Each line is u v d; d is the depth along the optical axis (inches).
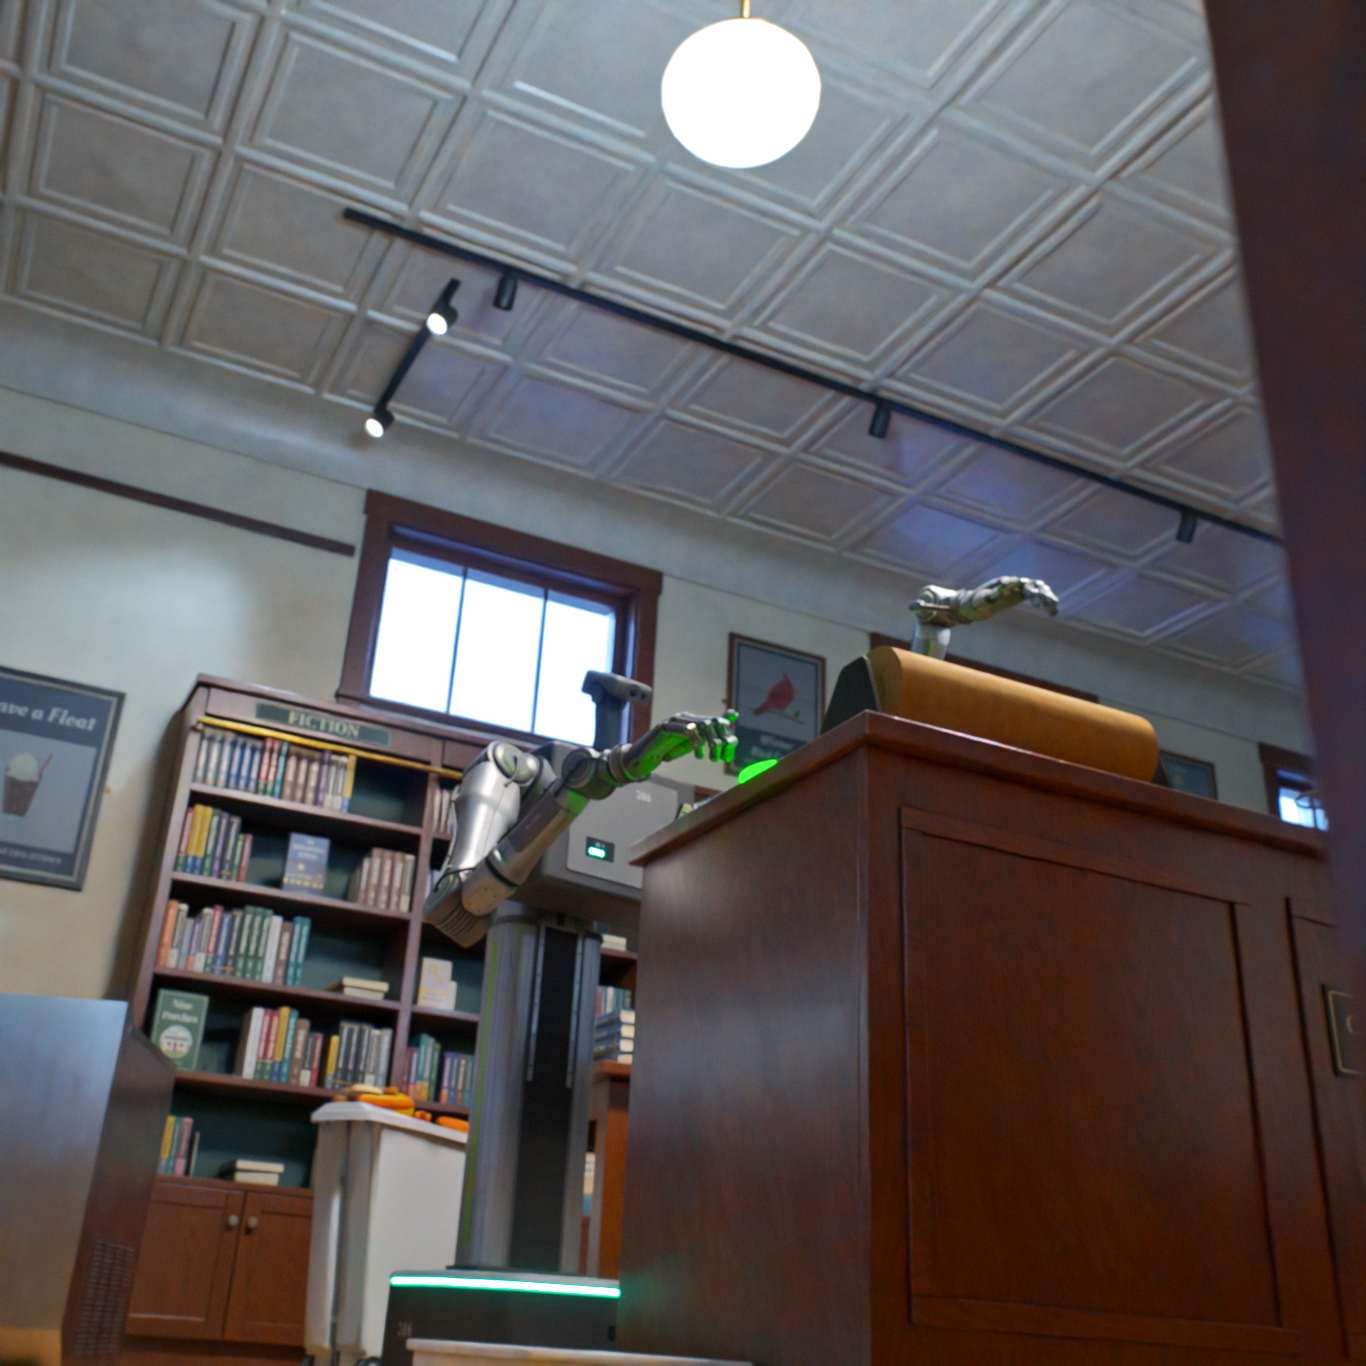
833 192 188.07
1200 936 80.39
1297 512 16.41
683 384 226.78
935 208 189.87
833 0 162.04
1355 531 15.62
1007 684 84.15
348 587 235.86
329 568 235.62
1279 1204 75.54
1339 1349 74.21
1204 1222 73.45
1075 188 185.32
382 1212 135.91
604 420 238.35
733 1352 72.89
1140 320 207.00
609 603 261.40
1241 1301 72.67
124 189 196.30
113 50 174.48
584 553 256.81
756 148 127.67
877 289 204.96
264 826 214.26
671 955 89.48
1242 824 83.30
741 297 207.86
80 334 224.63
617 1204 129.81
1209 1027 78.28
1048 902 76.62
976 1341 65.60
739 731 257.94
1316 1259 75.68
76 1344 117.04
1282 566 16.43
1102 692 300.67
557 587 257.87
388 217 197.54
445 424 241.46
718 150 128.25
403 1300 99.97
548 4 164.35
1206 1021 78.34
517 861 95.00
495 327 218.02
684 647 260.10
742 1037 79.43
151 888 200.02
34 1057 120.12
